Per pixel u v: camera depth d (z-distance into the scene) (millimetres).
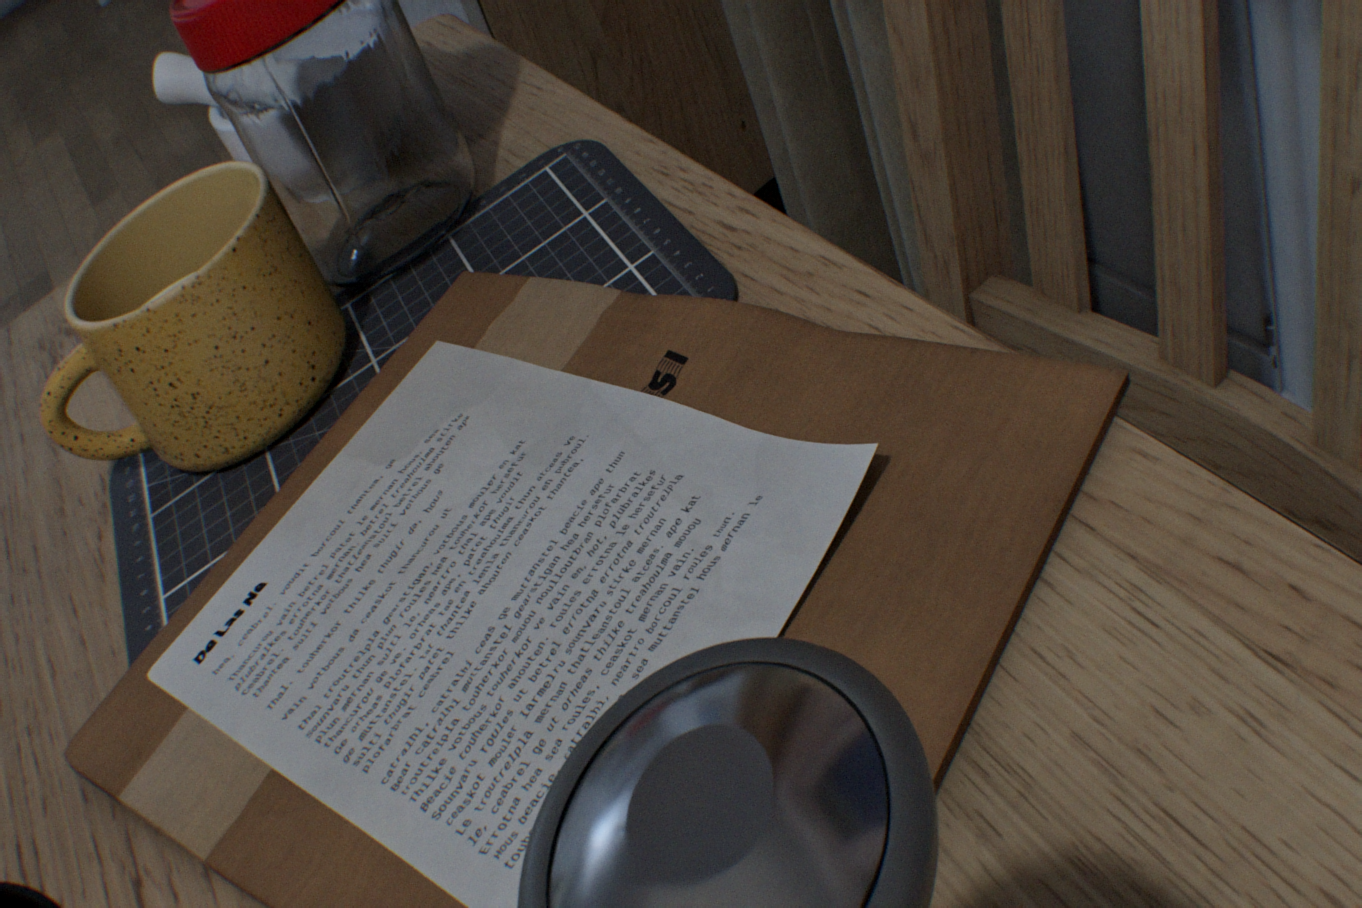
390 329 541
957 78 639
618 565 389
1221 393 584
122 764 418
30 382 649
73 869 406
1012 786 302
